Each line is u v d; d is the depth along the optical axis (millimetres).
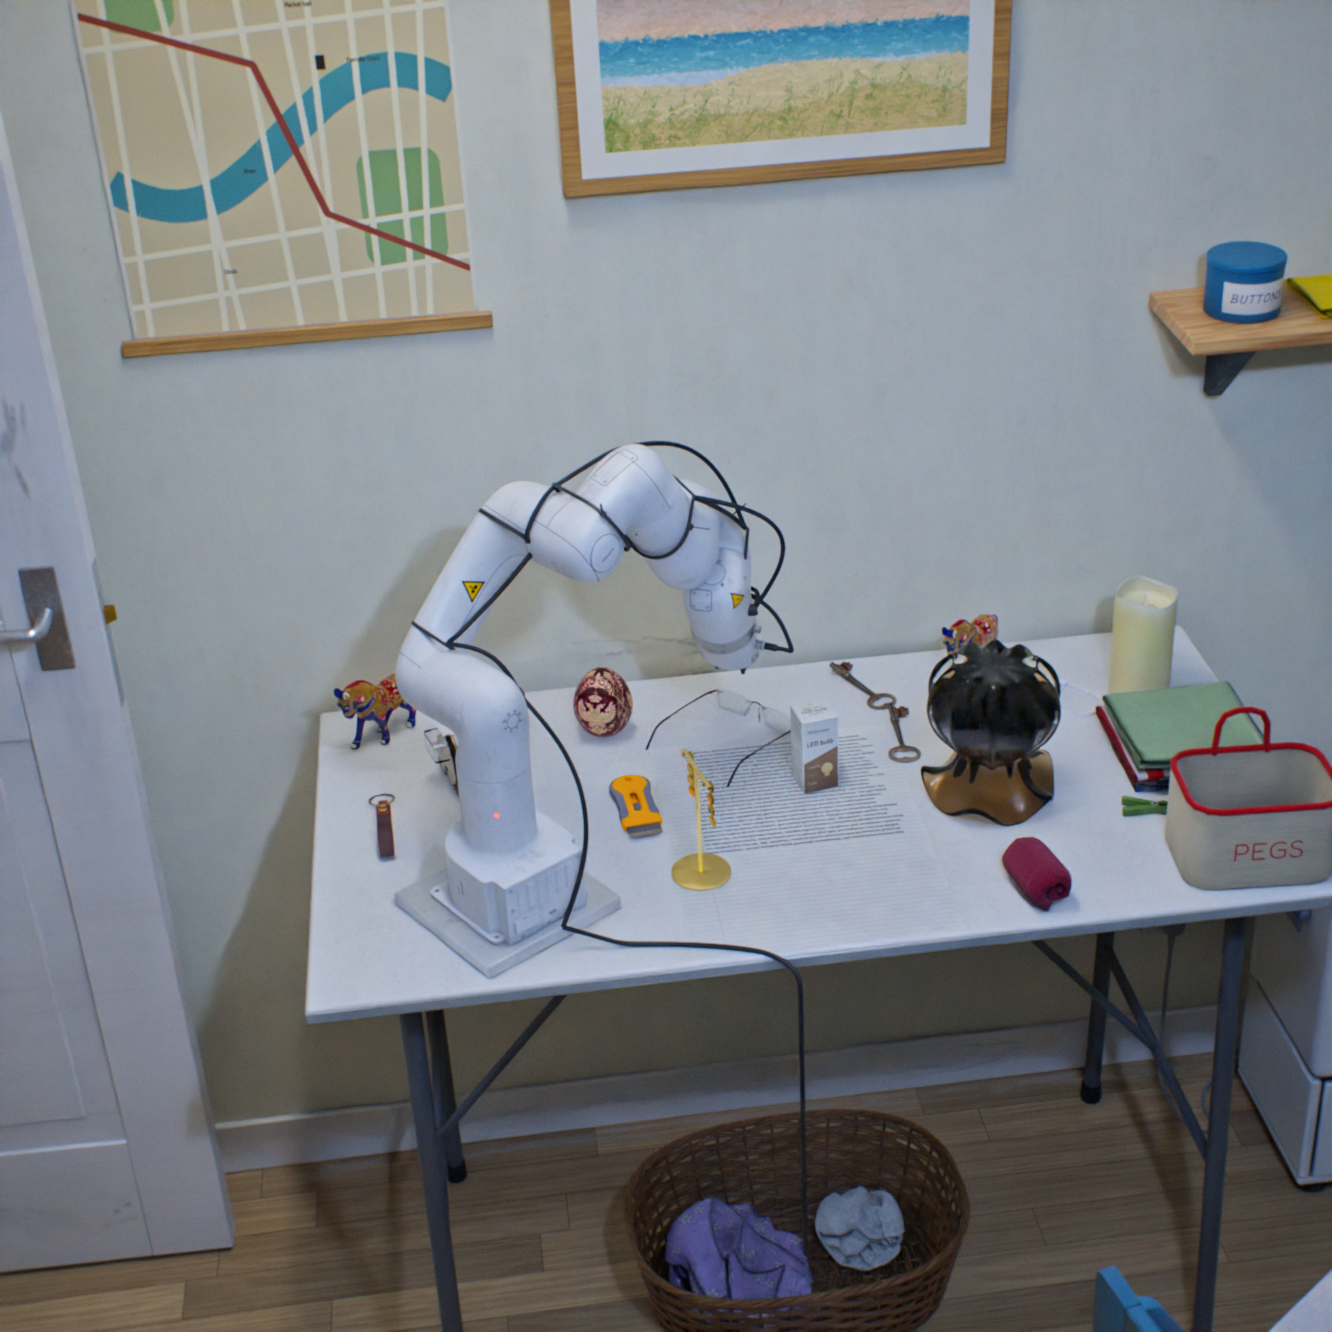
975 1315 2791
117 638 2623
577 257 2456
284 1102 3033
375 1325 2814
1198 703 2552
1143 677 2606
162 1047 2744
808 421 2602
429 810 2493
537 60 2335
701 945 2244
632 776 2515
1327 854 2286
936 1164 2870
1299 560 2803
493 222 2421
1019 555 2741
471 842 2247
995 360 2596
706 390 2563
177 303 2415
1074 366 2614
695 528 2273
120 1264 2927
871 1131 3095
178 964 2705
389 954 2259
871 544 2702
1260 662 2878
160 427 2491
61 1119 2792
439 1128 2690
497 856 2240
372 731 2651
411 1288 2867
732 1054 3103
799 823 2441
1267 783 2377
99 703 2476
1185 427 2679
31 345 2248
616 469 2193
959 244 2513
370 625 2662
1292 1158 2931
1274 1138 2994
